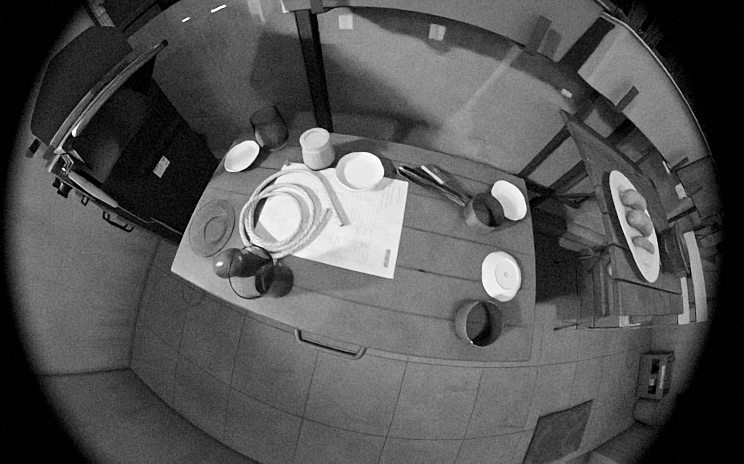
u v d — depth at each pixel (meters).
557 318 0.777
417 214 0.392
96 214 0.478
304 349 0.774
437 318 0.319
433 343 0.303
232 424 0.600
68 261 0.320
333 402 0.686
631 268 0.171
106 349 0.473
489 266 0.338
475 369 0.724
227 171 0.439
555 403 0.584
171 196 0.553
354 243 0.369
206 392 0.651
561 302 0.808
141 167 0.399
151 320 0.760
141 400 0.463
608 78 0.145
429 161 0.442
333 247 0.367
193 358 0.714
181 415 0.567
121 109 0.264
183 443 0.402
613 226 0.201
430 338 0.307
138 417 0.355
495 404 0.642
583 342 0.697
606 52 0.112
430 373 0.731
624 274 0.168
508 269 0.333
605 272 0.849
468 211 0.369
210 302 0.832
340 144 0.460
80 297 0.372
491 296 0.328
